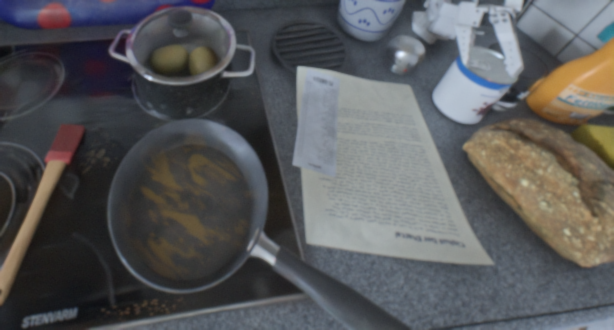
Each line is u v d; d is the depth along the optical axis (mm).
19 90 588
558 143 459
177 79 492
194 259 403
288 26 733
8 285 380
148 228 426
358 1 674
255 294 385
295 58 677
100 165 491
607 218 406
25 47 669
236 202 453
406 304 388
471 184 495
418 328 374
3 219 435
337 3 821
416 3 837
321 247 425
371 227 445
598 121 591
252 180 463
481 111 547
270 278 396
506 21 483
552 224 421
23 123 539
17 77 610
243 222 435
